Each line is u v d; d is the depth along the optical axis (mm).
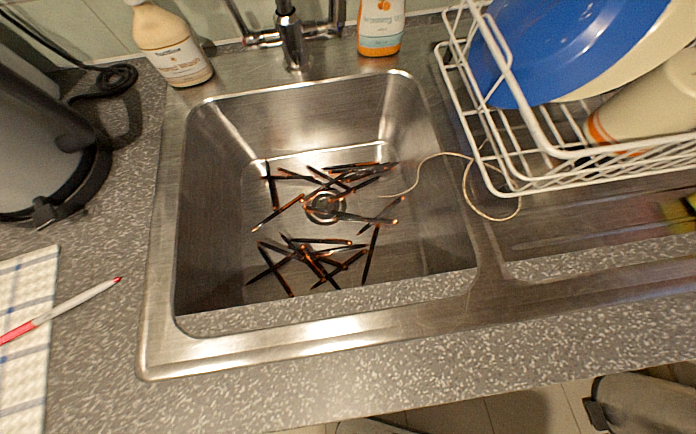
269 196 532
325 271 454
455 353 271
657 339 268
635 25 227
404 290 295
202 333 287
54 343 289
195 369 271
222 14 409
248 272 479
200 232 376
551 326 276
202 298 353
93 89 426
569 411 983
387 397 260
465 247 328
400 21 371
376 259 478
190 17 406
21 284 311
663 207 321
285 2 328
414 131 444
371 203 517
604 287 285
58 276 317
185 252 337
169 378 270
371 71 411
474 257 309
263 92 410
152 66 439
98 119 403
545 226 318
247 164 555
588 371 260
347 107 466
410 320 281
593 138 322
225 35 440
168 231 329
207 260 380
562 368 262
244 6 404
